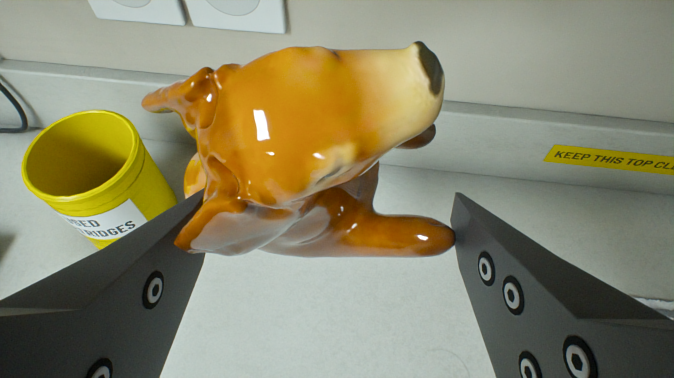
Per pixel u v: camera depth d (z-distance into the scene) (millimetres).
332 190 113
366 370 383
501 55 371
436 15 347
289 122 74
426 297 418
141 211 397
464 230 115
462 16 344
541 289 82
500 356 99
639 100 393
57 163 399
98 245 420
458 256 120
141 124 496
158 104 91
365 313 410
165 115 476
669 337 55
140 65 440
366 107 77
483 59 378
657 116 407
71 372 70
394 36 369
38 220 462
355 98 76
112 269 83
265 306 413
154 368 98
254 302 415
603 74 374
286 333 400
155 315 96
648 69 363
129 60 436
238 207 81
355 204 132
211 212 83
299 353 390
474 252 109
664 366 56
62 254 441
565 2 323
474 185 488
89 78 441
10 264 435
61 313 67
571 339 73
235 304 414
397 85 77
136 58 432
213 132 79
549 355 80
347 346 394
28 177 352
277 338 397
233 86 79
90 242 449
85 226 379
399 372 382
